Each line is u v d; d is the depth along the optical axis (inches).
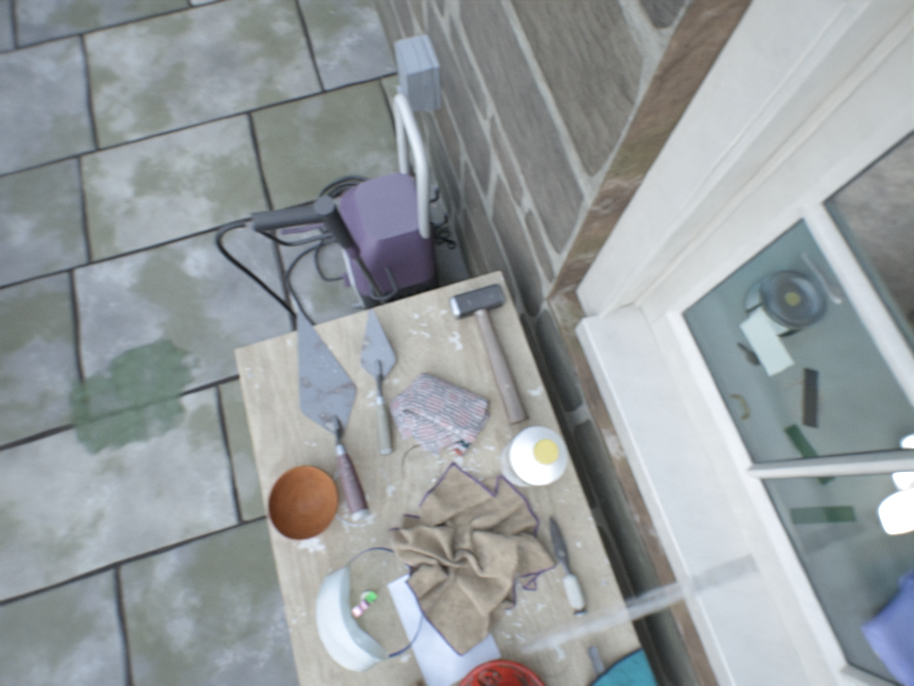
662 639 34.78
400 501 35.82
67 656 58.65
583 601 33.21
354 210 53.20
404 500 35.83
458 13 39.04
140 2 87.78
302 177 77.40
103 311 71.12
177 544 62.34
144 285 72.25
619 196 26.00
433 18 47.05
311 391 38.06
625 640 33.23
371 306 62.13
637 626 40.00
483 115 40.18
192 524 62.83
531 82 28.64
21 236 74.58
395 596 34.01
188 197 76.40
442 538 33.66
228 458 65.34
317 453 36.81
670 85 18.70
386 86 82.34
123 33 85.80
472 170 50.26
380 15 81.63
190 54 84.39
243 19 86.57
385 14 77.07
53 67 83.67
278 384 38.31
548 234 33.33
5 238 74.51
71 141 79.41
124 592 60.62
